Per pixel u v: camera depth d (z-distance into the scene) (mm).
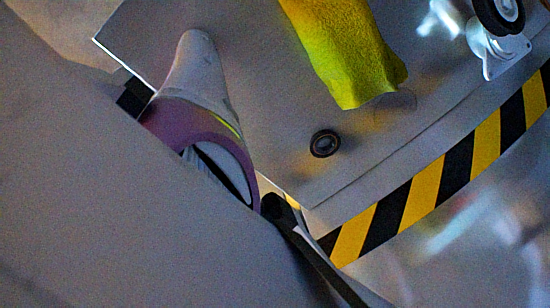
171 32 204
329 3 170
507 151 236
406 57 255
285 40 227
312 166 328
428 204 278
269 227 60
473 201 243
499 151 243
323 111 282
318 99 272
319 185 351
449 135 299
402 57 254
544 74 225
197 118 88
